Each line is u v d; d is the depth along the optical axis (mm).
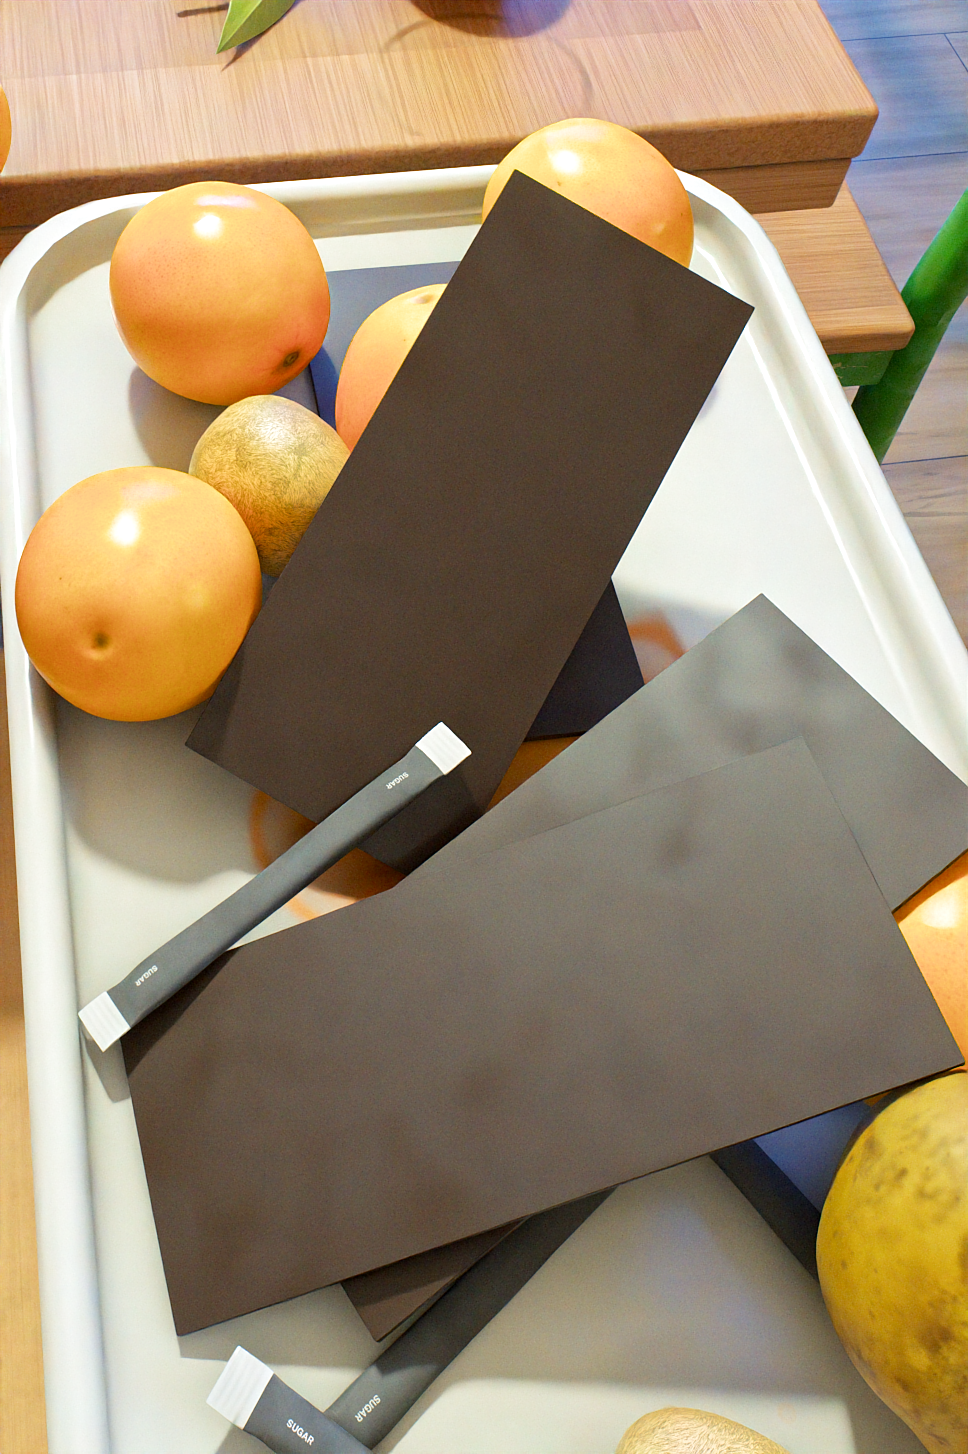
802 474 489
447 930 365
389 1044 355
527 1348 342
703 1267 352
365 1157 345
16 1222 524
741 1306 348
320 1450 321
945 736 431
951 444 1449
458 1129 342
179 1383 336
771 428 500
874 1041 326
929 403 1479
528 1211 329
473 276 419
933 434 1456
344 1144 347
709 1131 327
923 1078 321
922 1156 306
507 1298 343
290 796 397
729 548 471
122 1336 340
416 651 404
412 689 403
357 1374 338
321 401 493
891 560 456
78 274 530
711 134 588
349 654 403
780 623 385
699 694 382
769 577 465
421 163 577
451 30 612
